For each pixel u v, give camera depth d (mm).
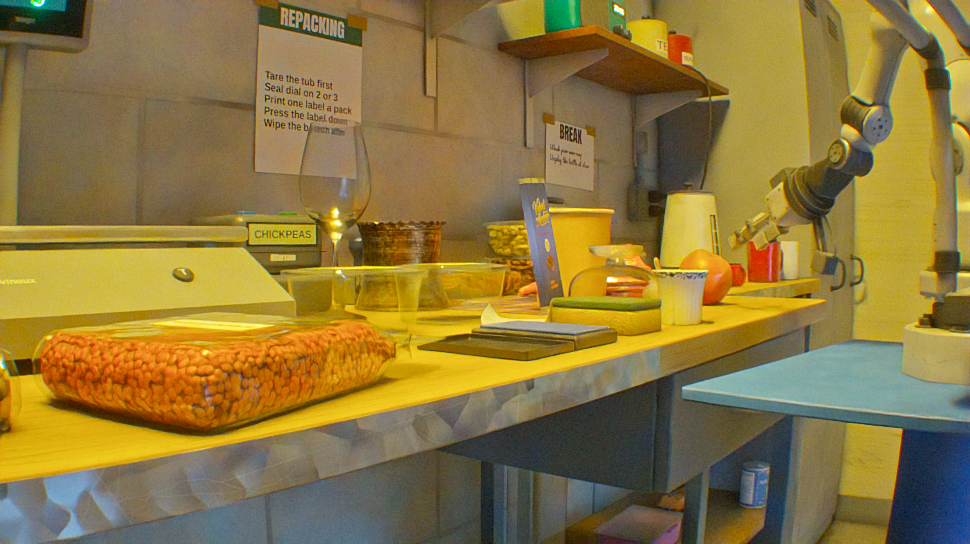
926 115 2188
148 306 539
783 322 945
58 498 264
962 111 588
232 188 1110
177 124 1033
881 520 2304
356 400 420
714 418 796
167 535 1023
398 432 410
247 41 1116
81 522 271
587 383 560
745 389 614
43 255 533
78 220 923
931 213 2201
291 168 1190
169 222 1030
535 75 1655
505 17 1609
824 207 847
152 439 321
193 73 1047
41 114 871
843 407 526
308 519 1229
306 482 362
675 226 1818
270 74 1150
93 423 343
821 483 2148
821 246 845
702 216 1799
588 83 1874
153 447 308
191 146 1052
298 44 1189
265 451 343
